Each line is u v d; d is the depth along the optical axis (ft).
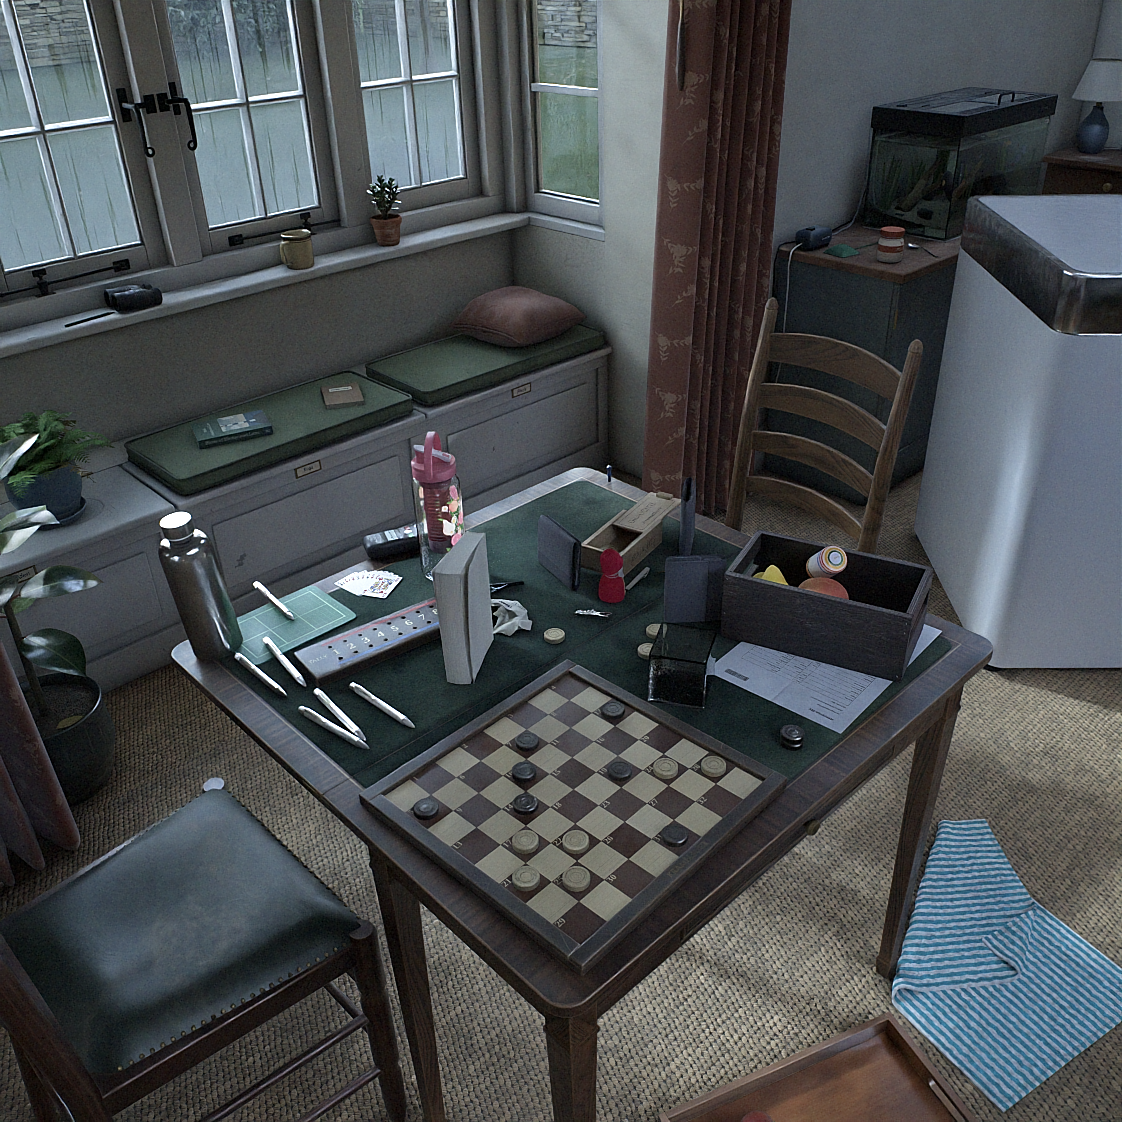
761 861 4.127
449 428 10.234
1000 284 8.027
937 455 9.630
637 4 9.333
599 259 10.909
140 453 8.831
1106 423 7.302
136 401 9.467
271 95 9.555
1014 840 6.977
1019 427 7.675
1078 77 13.899
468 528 5.976
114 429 9.421
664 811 3.966
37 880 6.905
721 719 4.472
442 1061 5.719
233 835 5.109
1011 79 12.683
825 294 10.376
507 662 4.865
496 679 4.756
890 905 5.808
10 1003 3.562
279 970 4.506
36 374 8.773
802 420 11.185
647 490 10.421
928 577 4.731
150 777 7.743
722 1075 5.603
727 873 3.744
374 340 11.017
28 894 6.803
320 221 10.312
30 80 8.129
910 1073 5.536
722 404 10.406
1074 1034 5.722
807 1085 5.498
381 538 5.732
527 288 11.087
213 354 9.819
